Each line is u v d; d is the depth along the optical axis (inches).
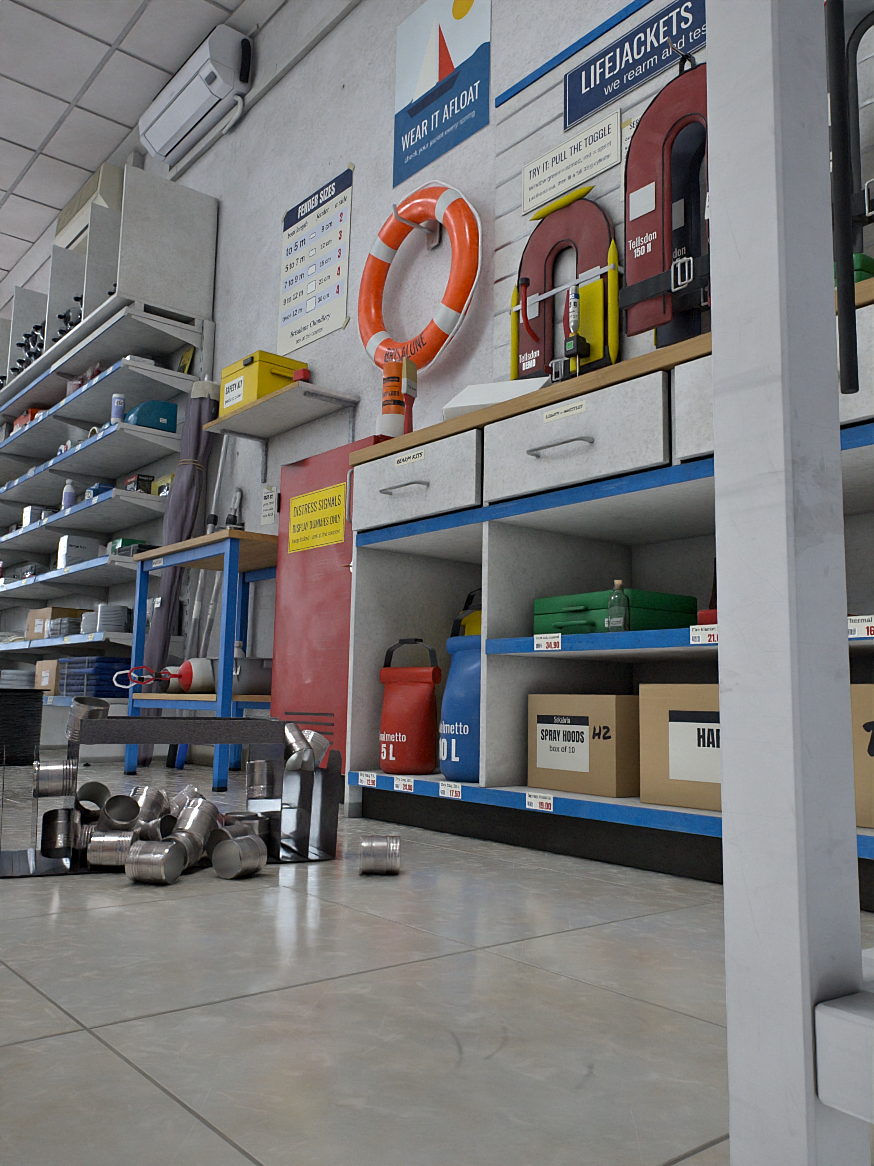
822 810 10.36
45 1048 29.89
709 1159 23.41
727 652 11.11
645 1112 26.01
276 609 112.94
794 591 10.50
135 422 160.07
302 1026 32.29
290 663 109.16
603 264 94.31
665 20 93.02
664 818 61.50
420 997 35.67
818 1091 9.75
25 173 222.37
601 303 93.23
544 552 81.99
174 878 56.75
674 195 86.00
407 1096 26.75
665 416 64.51
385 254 122.62
